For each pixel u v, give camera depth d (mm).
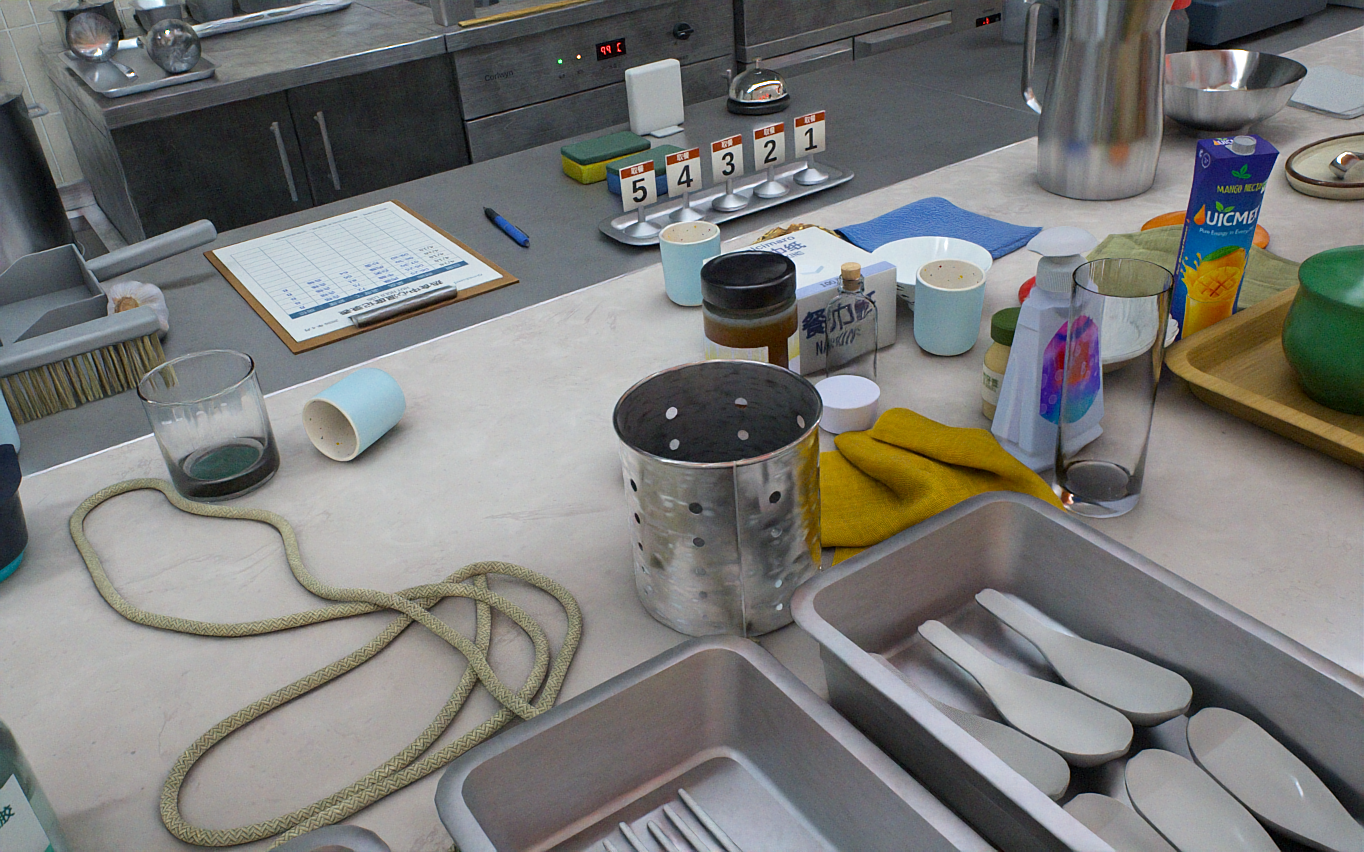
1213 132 1331
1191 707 608
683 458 752
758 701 582
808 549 683
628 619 714
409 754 625
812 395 682
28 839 549
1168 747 591
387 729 652
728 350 855
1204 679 596
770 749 584
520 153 1514
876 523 748
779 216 1252
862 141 1439
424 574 770
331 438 914
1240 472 789
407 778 612
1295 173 1182
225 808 613
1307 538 724
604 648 694
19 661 730
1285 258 1061
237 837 587
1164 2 1110
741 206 1268
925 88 1606
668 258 1057
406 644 712
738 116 1570
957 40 1808
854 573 631
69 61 2575
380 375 910
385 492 858
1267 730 572
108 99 2332
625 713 575
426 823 593
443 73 2630
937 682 644
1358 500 752
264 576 783
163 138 2369
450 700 655
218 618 749
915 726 561
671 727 595
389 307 1101
